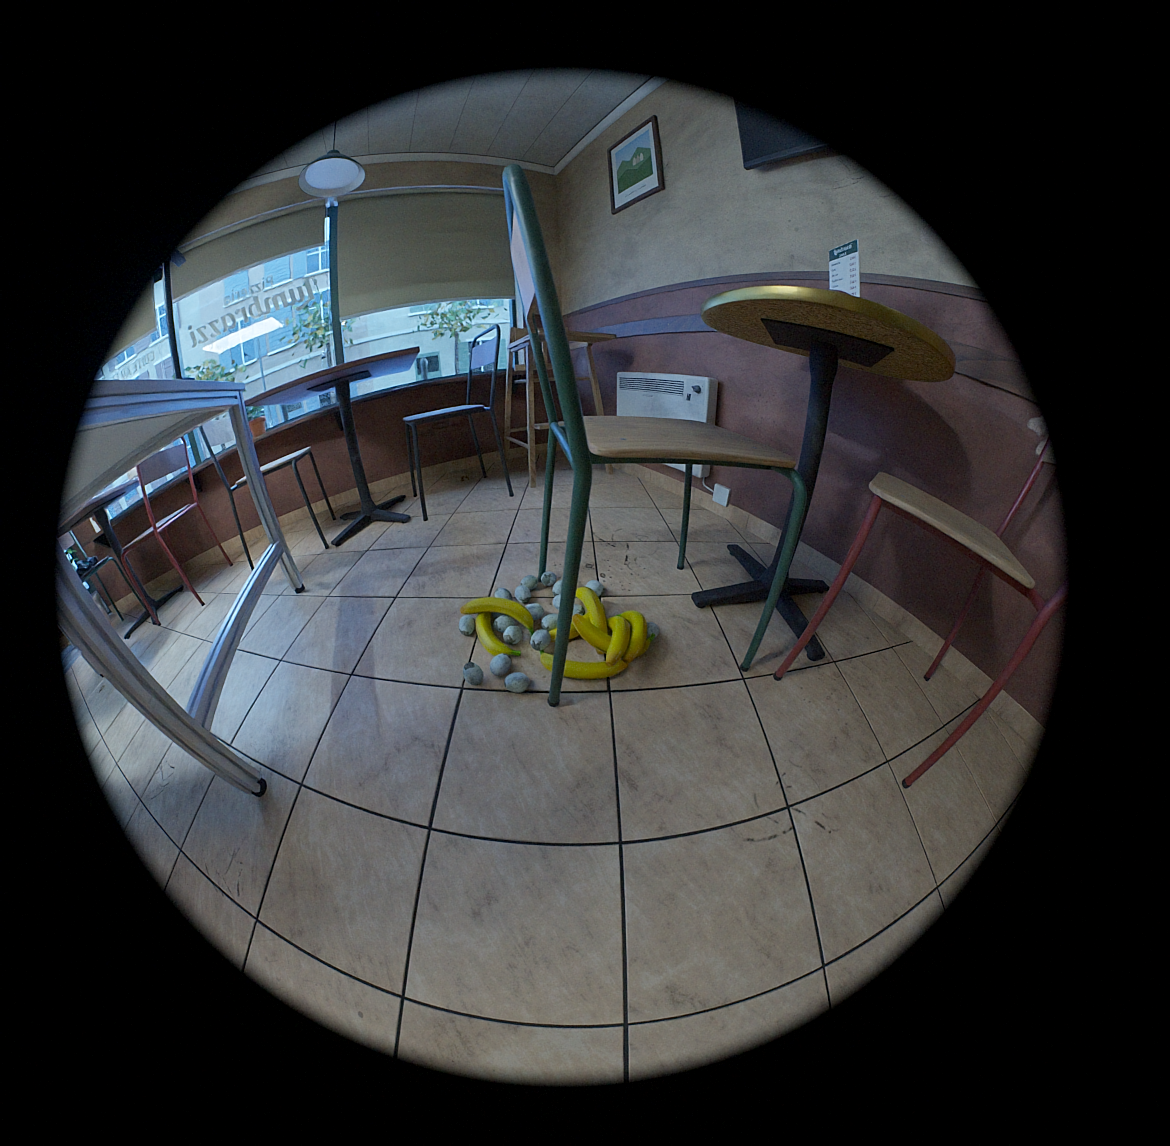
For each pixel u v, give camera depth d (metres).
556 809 0.411
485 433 1.959
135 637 0.588
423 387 1.478
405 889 0.272
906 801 0.249
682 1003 0.123
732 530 1.162
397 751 0.483
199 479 1.007
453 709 0.572
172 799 0.212
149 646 0.568
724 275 0.719
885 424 0.507
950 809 0.177
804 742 0.439
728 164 0.355
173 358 0.207
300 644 0.696
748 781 0.407
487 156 0.718
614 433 0.446
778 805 0.354
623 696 0.593
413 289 1.214
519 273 0.302
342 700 0.564
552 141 0.633
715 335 0.911
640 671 0.641
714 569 0.939
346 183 0.401
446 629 0.763
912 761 0.305
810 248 0.398
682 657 0.663
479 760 0.483
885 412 0.492
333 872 0.261
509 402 1.692
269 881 0.199
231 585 0.970
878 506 0.313
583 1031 0.104
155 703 0.166
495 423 1.269
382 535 1.240
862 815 0.275
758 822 0.340
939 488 0.409
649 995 0.143
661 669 0.641
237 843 0.226
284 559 0.822
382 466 1.726
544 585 0.903
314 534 1.338
